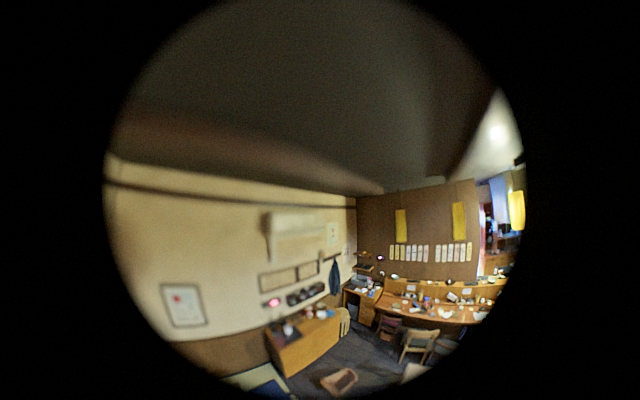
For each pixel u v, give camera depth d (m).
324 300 1.756
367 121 0.446
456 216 1.141
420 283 1.389
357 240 2.736
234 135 0.464
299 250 1.650
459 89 0.172
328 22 0.120
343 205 2.520
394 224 2.151
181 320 0.420
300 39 0.160
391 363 0.559
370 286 1.933
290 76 0.261
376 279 2.160
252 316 0.960
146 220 0.507
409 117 0.379
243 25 0.103
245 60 0.189
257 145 0.540
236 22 0.091
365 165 0.924
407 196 2.028
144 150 0.365
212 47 0.124
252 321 0.933
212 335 0.557
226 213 1.113
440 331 0.619
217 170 0.912
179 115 0.280
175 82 0.158
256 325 0.939
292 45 0.173
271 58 0.200
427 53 0.128
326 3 0.079
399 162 0.833
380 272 2.131
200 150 0.382
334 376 0.526
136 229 0.410
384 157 0.769
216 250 0.957
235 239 1.123
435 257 1.406
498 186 0.763
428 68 0.166
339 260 2.198
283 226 1.344
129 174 0.399
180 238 0.730
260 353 0.770
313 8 0.090
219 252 0.973
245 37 0.131
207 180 1.018
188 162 0.680
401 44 0.135
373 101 0.340
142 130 0.174
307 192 1.942
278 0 0.068
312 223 1.641
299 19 0.113
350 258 2.459
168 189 0.706
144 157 0.429
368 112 0.395
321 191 1.997
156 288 0.392
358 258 2.618
